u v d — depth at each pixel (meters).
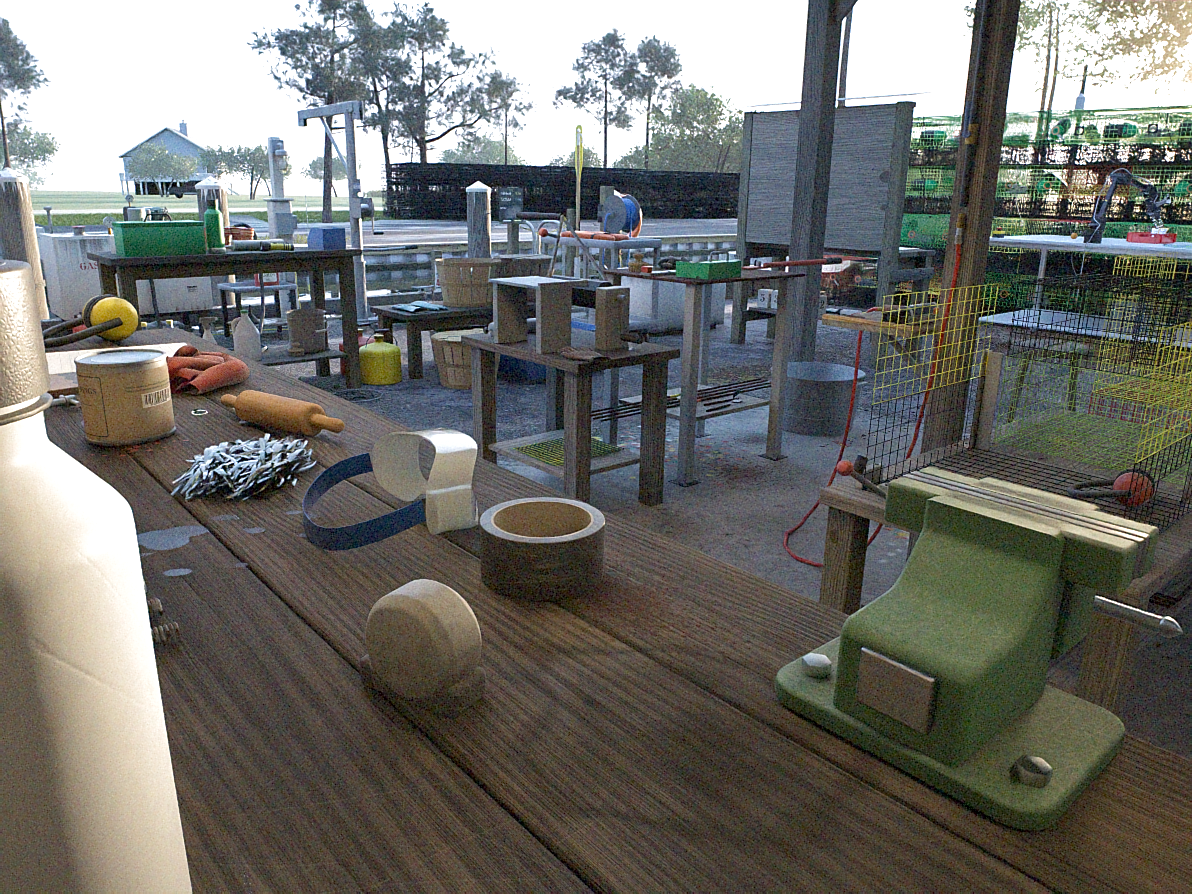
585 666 0.561
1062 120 8.204
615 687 0.538
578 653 0.577
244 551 0.729
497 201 31.593
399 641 0.502
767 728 0.498
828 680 0.523
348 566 0.704
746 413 4.787
